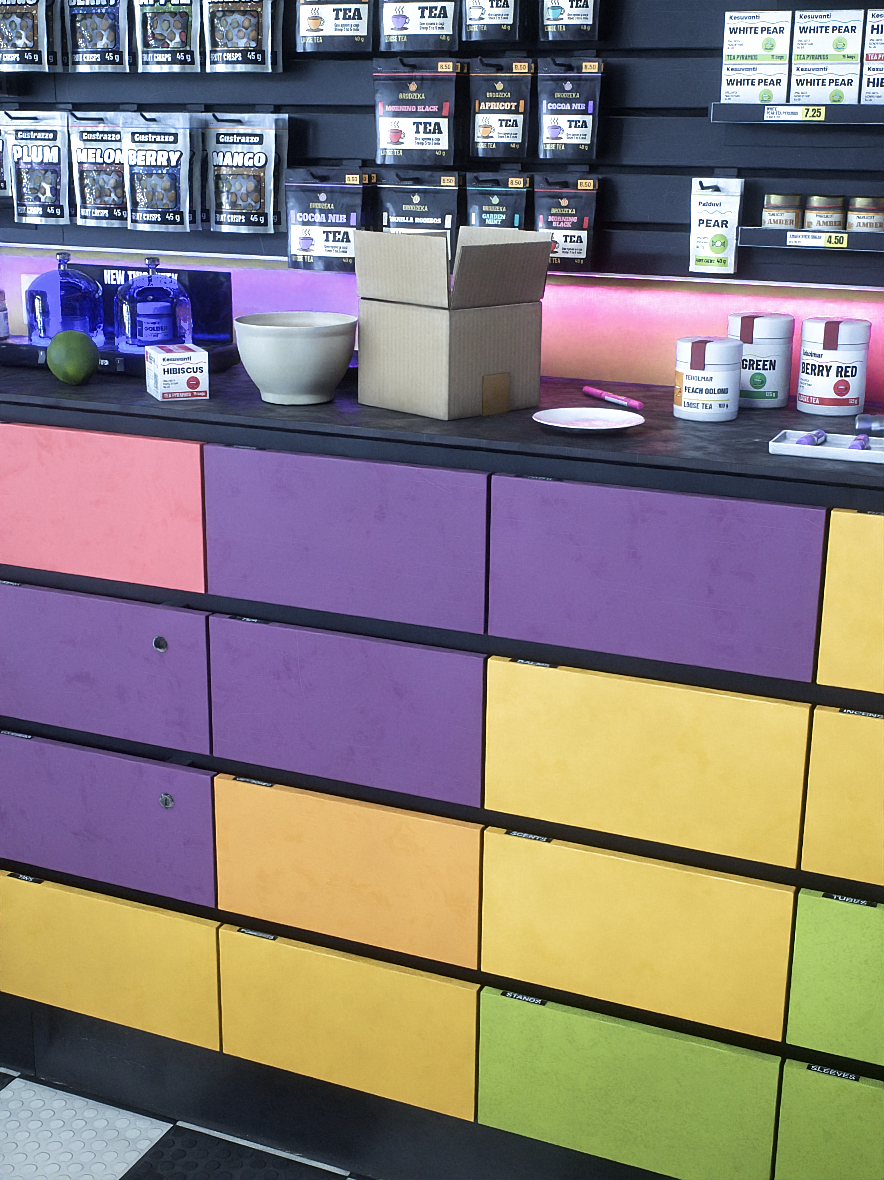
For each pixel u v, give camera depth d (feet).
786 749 5.867
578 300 7.417
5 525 7.105
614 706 6.108
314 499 6.414
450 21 7.050
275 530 6.529
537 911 6.492
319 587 6.514
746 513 5.695
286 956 7.091
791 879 6.151
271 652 6.695
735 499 5.717
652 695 6.031
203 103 7.876
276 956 7.115
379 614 6.430
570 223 7.089
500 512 6.091
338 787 6.912
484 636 6.424
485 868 6.540
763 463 5.650
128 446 6.720
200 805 7.067
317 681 6.639
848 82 6.379
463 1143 7.253
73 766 7.313
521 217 7.196
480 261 6.250
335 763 6.710
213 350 7.475
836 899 5.954
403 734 6.533
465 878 6.593
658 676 6.157
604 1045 6.528
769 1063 6.237
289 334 6.477
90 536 6.926
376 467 6.260
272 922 7.258
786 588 5.707
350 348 6.676
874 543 5.535
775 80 6.489
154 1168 7.583
